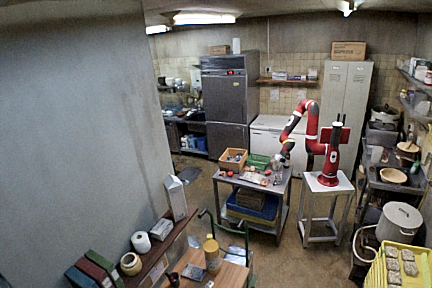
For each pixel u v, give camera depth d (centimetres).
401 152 222.7
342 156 324.0
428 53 213.7
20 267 67.8
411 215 175.9
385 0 143.3
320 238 239.2
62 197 80.8
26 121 66.6
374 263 171.2
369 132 265.8
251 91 348.6
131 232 116.2
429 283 126.8
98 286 83.5
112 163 100.1
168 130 446.4
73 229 86.2
